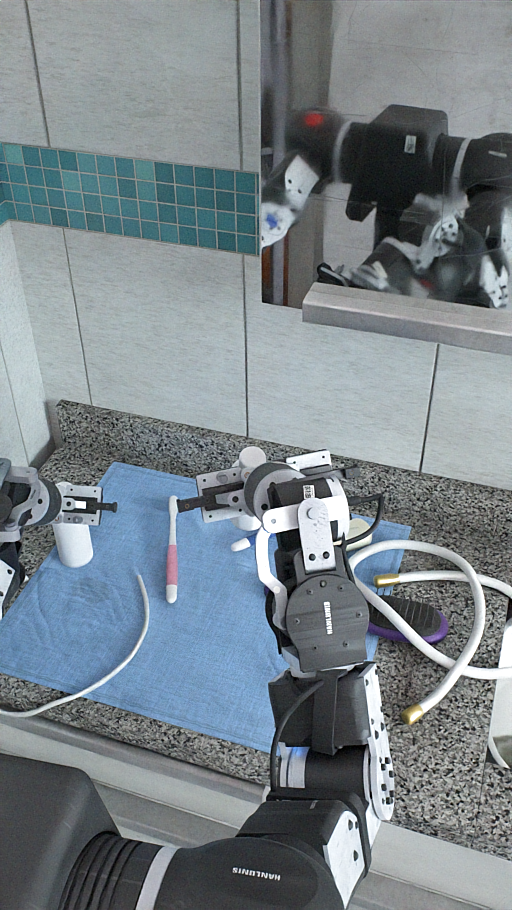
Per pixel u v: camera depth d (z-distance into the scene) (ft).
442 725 3.162
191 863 1.582
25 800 1.581
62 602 3.631
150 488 4.184
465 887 3.233
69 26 3.172
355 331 3.572
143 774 3.516
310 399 3.864
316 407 3.881
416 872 3.283
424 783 2.987
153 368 4.053
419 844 3.151
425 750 3.085
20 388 4.161
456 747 3.092
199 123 3.239
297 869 1.589
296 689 2.170
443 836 2.911
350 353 3.646
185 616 3.566
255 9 2.926
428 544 3.806
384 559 3.804
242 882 1.535
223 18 2.978
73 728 3.295
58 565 3.794
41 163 3.576
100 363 4.143
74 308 3.989
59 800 1.581
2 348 3.952
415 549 3.824
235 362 3.875
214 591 3.670
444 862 3.172
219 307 3.720
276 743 2.091
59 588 3.692
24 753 3.756
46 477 4.260
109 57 3.195
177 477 4.245
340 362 3.691
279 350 3.756
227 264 3.575
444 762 3.047
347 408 3.828
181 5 2.997
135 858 1.594
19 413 4.198
